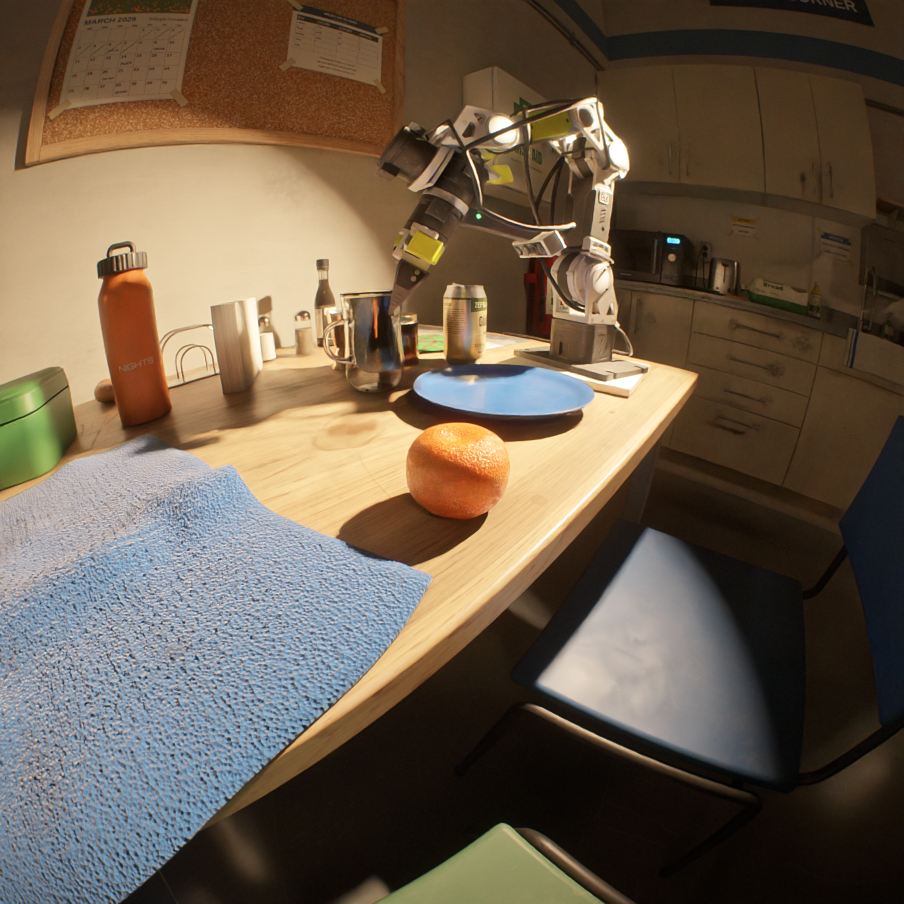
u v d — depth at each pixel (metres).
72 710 0.079
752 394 1.318
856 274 1.072
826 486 1.142
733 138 1.106
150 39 0.285
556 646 0.442
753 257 1.485
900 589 0.194
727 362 1.362
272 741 0.095
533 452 0.306
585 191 0.437
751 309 1.190
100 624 0.122
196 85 0.419
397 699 0.139
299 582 0.168
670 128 1.299
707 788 0.242
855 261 1.050
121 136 0.367
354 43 0.591
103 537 0.178
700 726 0.301
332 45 0.560
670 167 1.380
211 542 0.188
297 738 0.102
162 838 0.051
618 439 0.330
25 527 0.171
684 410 1.576
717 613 0.453
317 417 0.381
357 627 0.146
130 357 0.340
